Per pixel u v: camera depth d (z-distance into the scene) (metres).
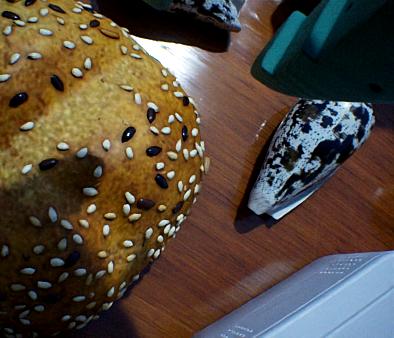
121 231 0.115
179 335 0.151
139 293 0.150
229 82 0.173
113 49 0.120
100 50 0.117
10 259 0.099
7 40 0.104
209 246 0.159
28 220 0.100
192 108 0.134
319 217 0.171
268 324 0.125
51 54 0.108
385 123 0.187
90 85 0.114
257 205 0.153
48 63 0.107
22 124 0.107
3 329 0.112
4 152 0.106
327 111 0.150
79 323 0.119
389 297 0.129
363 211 0.176
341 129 0.149
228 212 0.163
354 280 0.127
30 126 0.107
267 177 0.153
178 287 0.154
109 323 0.146
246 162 0.168
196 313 0.154
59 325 0.114
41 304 0.106
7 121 0.105
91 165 0.106
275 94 0.176
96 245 0.109
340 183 0.176
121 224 0.114
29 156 0.106
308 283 0.143
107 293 0.116
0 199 0.102
